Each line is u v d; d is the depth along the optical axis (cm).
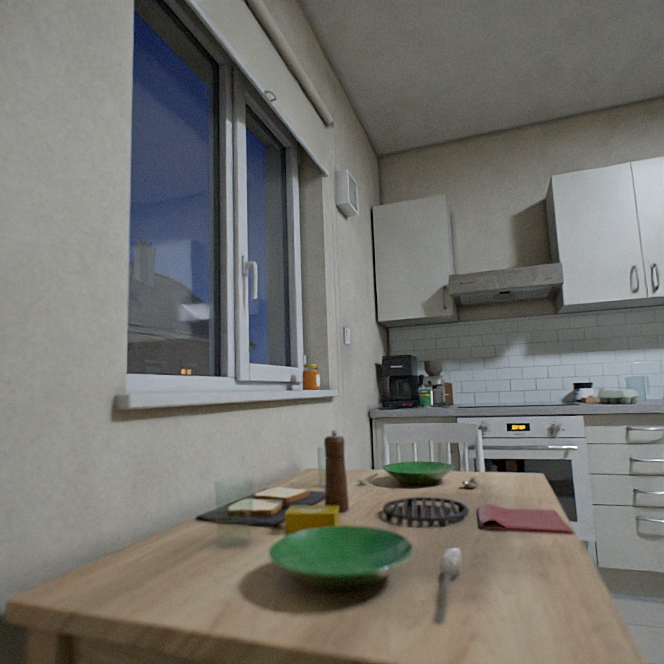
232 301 155.7
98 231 87.8
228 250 155.8
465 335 306.2
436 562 71.3
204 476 113.3
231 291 155.6
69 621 59.2
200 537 88.4
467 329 306.2
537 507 101.3
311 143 200.4
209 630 53.1
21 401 71.1
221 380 145.8
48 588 66.7
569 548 75.3
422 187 327.9
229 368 150.8
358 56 239.2
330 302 213.7
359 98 273.5
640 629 189.9
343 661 46.9
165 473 100.2
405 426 189.2
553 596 58.5
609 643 47.5
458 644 48.3
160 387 119.0
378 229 300.8
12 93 73.5
